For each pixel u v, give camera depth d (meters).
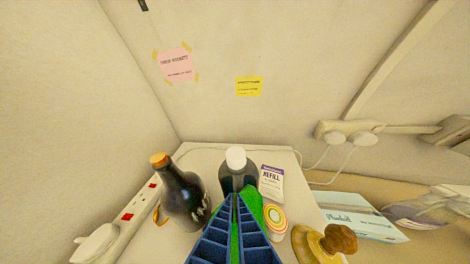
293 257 0.251
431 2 0.275
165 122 0.582
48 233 0.301
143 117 0.469
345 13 0.291
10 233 0.270
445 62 0.323
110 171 0.376
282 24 0.312
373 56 0.324
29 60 0.276
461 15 0.288
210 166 0.465
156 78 0.477
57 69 0.299
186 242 0.287
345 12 0.290
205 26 0.344
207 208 0.299
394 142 0.450
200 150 0.558
